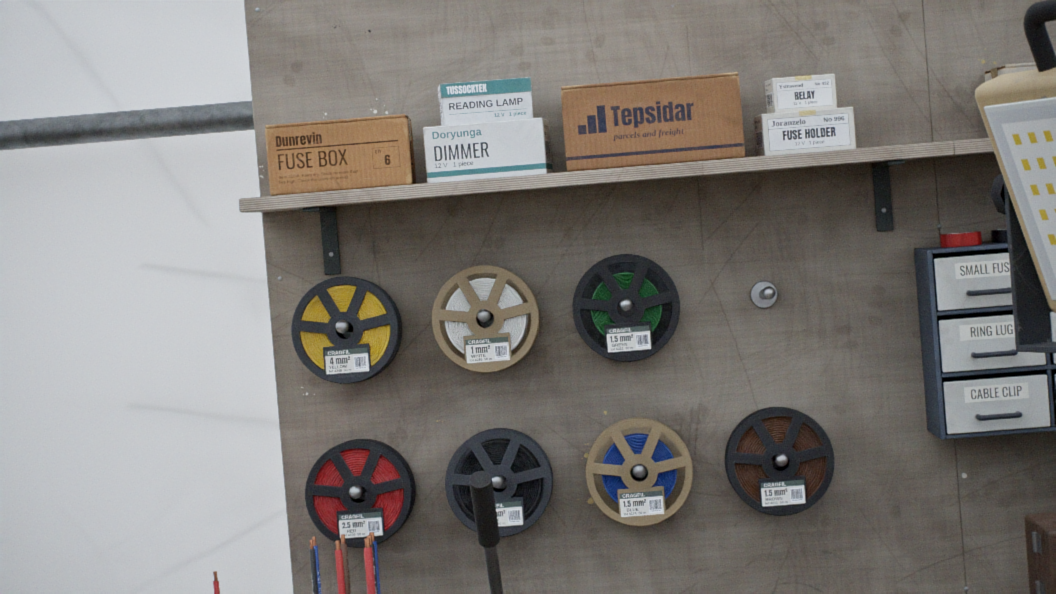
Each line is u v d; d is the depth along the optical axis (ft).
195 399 12.996
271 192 11.054
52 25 12.955
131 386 13.010
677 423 11.658
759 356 11.634
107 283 12.992
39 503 13.046
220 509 13.030
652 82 10.972
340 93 11.655
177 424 13.013
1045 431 11.130
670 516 11.675
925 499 11.633
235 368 12.982
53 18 12.954
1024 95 5.169
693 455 11.661
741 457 11.365
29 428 13.045
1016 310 5.442
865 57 11.568
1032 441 11.606
